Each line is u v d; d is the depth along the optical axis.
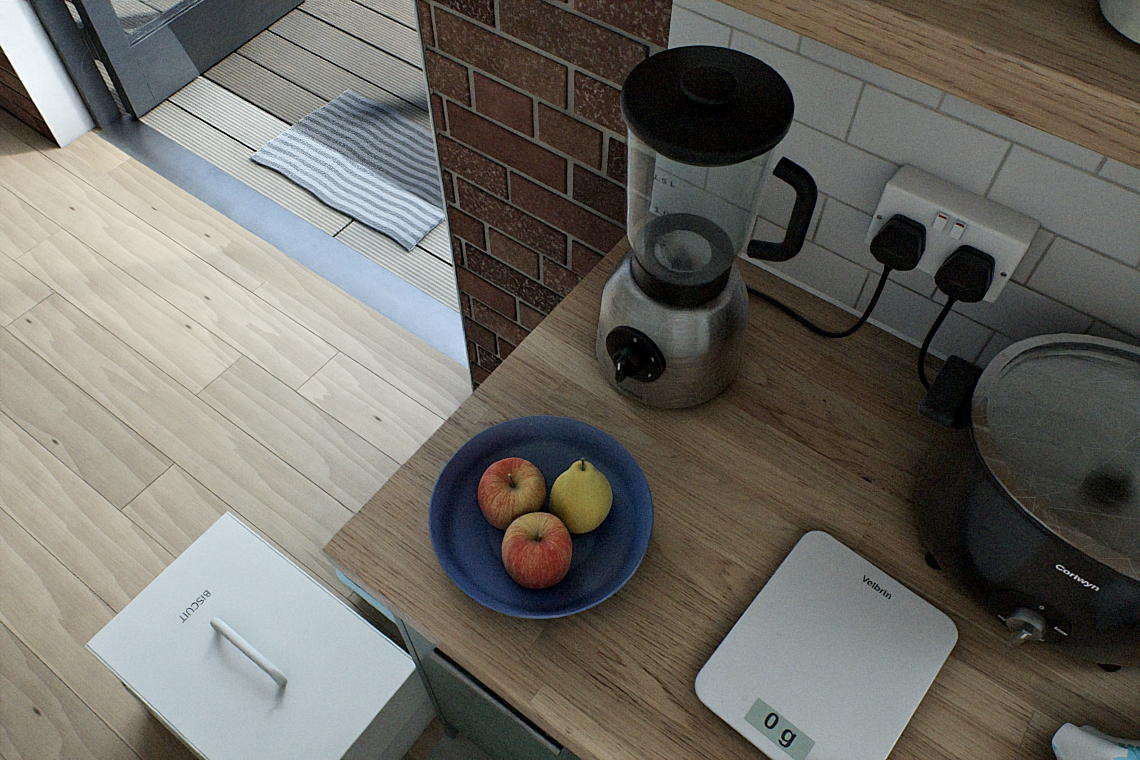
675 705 0.821
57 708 1.698
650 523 0.874
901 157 0.904
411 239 2.389
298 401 2.104
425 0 1.207
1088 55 0.551
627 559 0.877
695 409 1.009
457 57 1.239
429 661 1.225
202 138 2.640
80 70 2.509
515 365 1.043
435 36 1.246
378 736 1.473
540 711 0.817
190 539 1.900
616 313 0.938
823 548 0.892
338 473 1.994
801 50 0.890
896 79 0.849
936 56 0.578
